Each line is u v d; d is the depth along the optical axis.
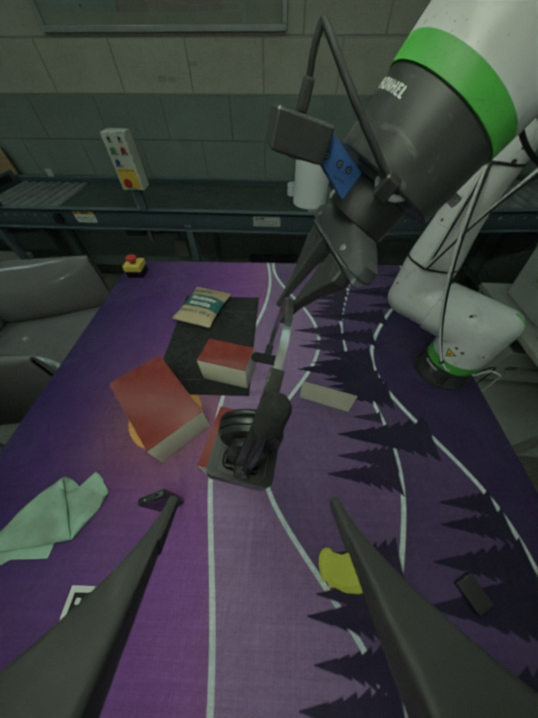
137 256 2.218
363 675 0.399
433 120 0.154
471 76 0.140
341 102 1.369
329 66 1.269
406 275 0.637
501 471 0.585
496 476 0.578
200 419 0.597
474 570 0.477
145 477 0.579
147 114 1.459
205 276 1.065
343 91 1.335
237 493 0.558
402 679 0.080
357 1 1.113
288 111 0.160
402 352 0.806
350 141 0.188
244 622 0.435
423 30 0.150
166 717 0.375
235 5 1.141
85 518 0.519
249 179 1.618
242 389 0.720
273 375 0.186
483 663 0.078
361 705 0.381
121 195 1.515
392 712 0.377
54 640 0.077
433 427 0.651
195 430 0.614
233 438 0.246
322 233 0.271
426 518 0.528
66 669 0.071
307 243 0.285
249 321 0.893
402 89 0.159
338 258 0.231
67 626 0.081
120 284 1.033
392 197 0.182
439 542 0.503
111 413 0.678
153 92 1.384
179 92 1.378
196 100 1.399
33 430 0.649
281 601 0.451
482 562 0.484
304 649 0.416
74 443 0.628
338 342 0.833
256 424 0.147
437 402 0.696
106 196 1.507
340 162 0.190
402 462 0.598
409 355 0.798
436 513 0.534
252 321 0.893
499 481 0.572
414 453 0.611
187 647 0.418
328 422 0.660
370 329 0.870
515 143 0.420
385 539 0.506
